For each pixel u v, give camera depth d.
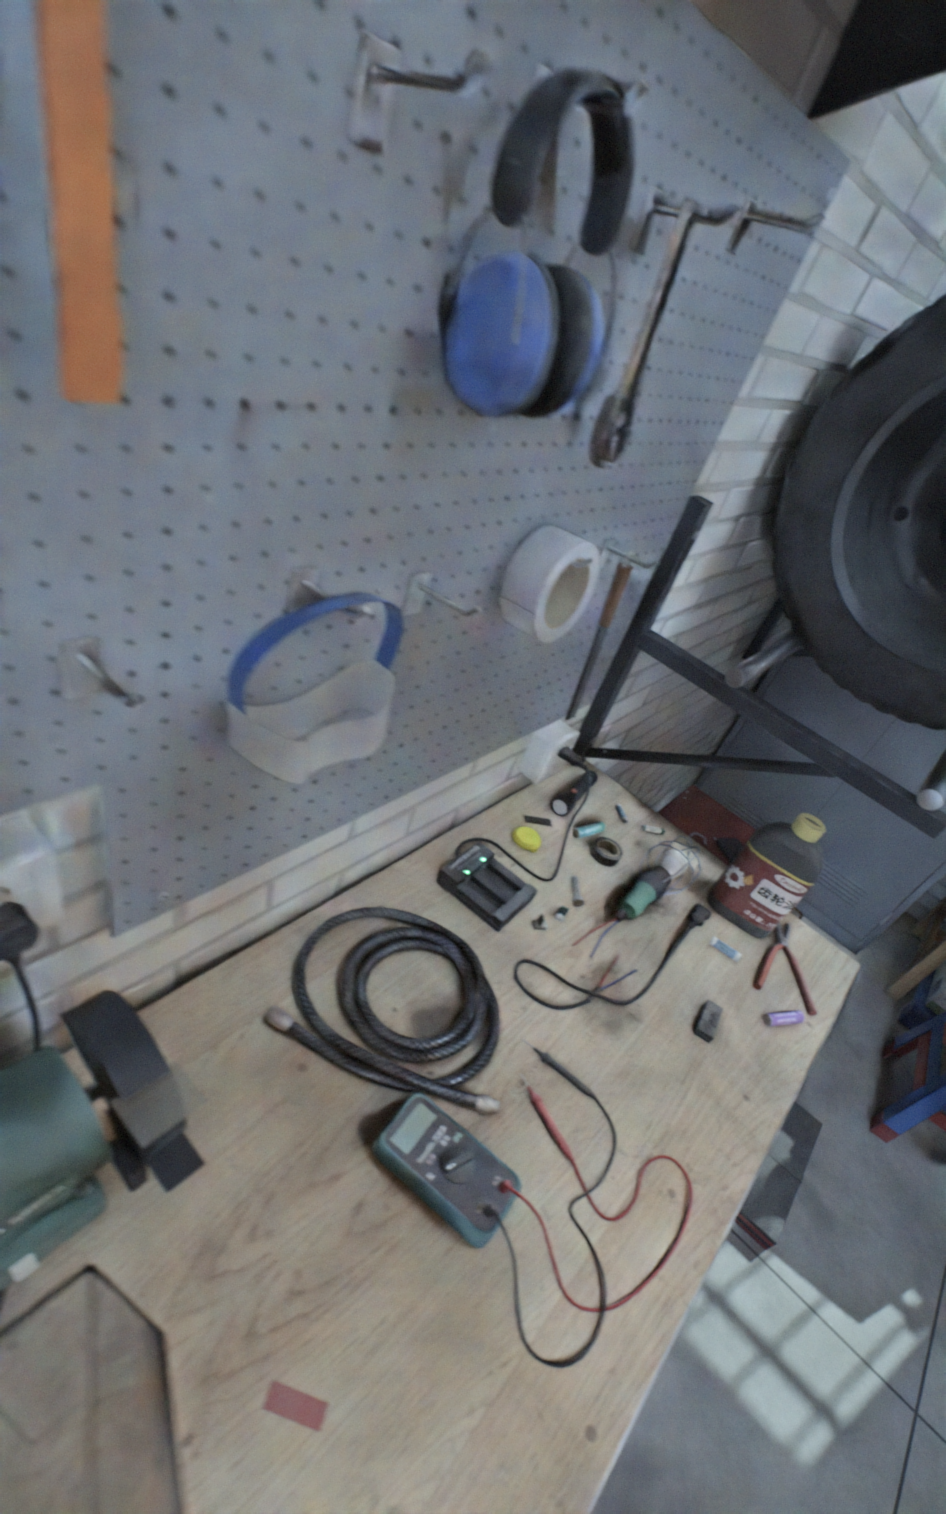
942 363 1.003
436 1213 0.708
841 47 0.673
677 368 0.774
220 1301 0.609
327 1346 0.607
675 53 0.513
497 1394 0.615
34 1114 0.527
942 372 1.008
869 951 2.546
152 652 0.495
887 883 2.347
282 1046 0.793
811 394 1.178
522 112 0.419
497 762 1.157
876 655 1.179
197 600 0.496
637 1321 0.686
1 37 0.273
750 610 1.770
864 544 1.191
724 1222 0.782
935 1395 1.514
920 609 1.198
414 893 1.015
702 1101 0.890
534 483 0.709
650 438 0.825
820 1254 1.669
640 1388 0.647
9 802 0.483
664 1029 0.957
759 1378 1.444
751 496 1.265
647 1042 0.934
